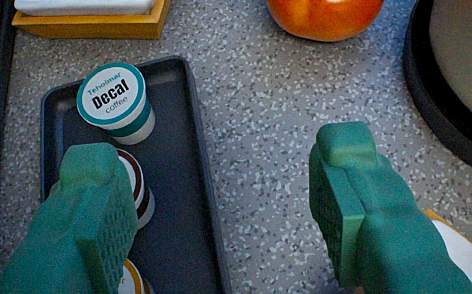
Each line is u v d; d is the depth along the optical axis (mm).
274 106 319
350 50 330
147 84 336
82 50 365
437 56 276
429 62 291
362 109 309
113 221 120
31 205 315
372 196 114
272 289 270
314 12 290
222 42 348
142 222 285
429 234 98
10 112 351
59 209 118
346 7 285
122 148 318
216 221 273
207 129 319
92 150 129
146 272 281
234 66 337
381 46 327
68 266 99
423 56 301
